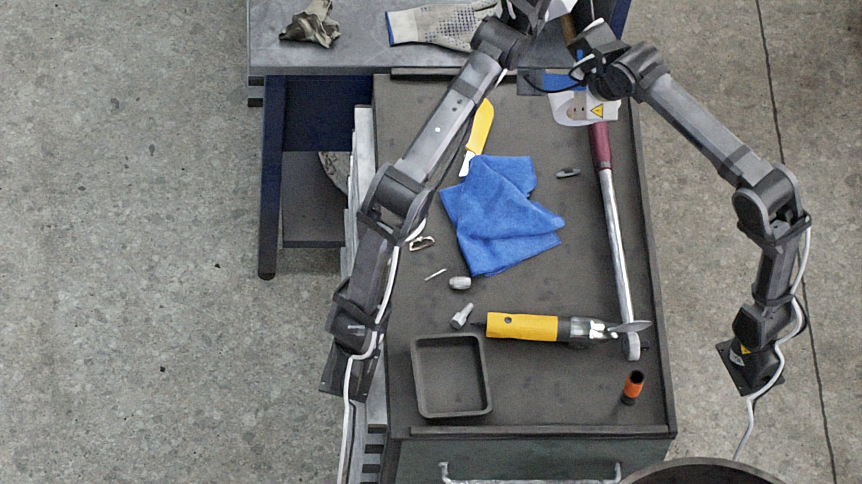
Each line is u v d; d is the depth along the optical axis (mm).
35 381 4360
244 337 4432
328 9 3863
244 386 4374
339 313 3279
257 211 4589
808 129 4757
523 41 3123
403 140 3629
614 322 3465
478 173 3546
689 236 4602
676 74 4818
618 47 3215
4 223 4547
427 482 3497
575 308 3476
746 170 3108
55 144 4654
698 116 3147
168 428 4319
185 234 4552
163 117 4702
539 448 3395
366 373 3385
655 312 3459
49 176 4612
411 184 3073
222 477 4269
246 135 4687
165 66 4772
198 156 4654
